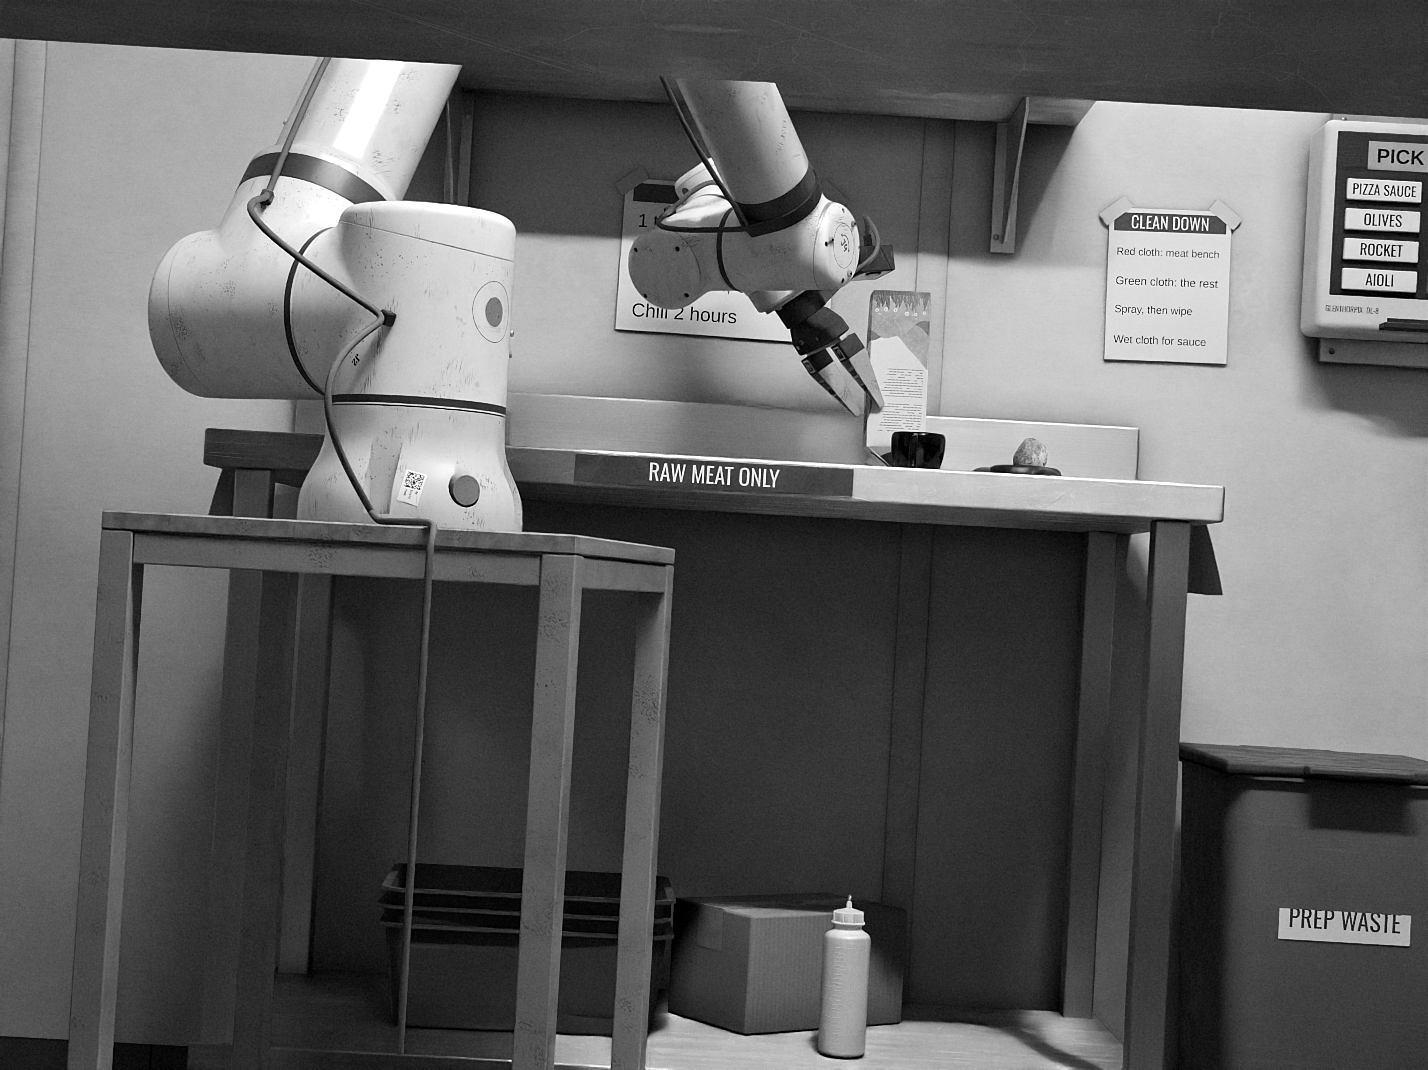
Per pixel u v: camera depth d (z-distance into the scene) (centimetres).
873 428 302.5
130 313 324.2
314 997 296.9
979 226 324.4
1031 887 322.4
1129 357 323.5
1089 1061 283.8
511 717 323.0
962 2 43.1
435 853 322.6
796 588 323.3
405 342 212.3
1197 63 46.8
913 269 324.3
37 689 323.1
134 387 324.0
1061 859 322.5
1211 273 323.7
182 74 324.9
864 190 324.5
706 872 322.5
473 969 279.9
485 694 323.1
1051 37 45.3
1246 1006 283.0
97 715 203.1
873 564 323.4
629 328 323.6
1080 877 314.0
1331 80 47.6
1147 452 323.7
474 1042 273.9
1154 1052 265.7
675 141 324.7
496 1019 280.5
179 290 224.7
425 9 45.9
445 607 323.3
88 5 47.2
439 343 212.7
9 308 324.0
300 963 313.8
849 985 276.1
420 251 212.5
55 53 325.0
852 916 277.2
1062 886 322.4
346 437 213.9
